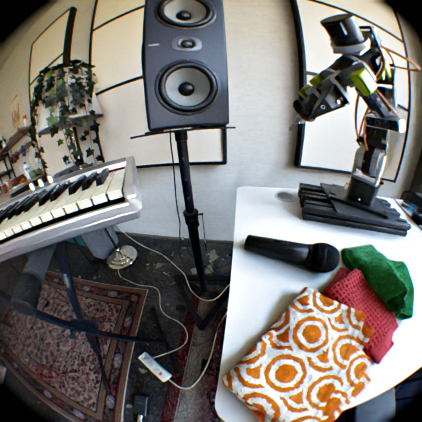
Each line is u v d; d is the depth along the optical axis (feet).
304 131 2.522
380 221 0.854
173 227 4.674
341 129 2.328
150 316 2.755
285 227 1.114
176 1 0.439
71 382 0.972
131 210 0.650
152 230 4.883
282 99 2.441
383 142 0.720
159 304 3.032
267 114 2.676
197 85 1.042
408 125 1.635
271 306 0.615
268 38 1.679
